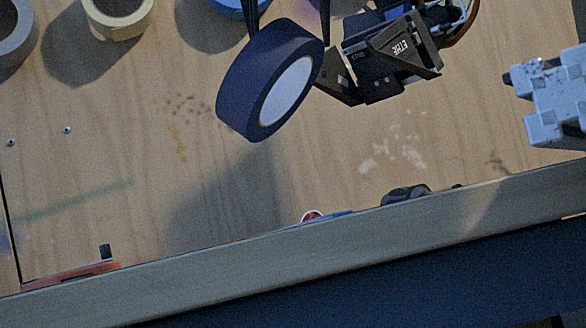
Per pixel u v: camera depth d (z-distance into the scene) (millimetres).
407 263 646
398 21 994
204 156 1315
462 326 643
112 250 1283
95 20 1268
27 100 1304
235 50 1343
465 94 1365
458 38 1093
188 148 1315
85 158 1299
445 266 649
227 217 1305
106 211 1291
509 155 1356
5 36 1315
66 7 1329
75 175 1294
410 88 1358
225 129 1324
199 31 1342
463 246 652
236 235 1302
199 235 1297
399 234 624
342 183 1327
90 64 1320
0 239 1271
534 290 652
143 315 600
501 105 1367
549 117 440
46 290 597
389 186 1333
